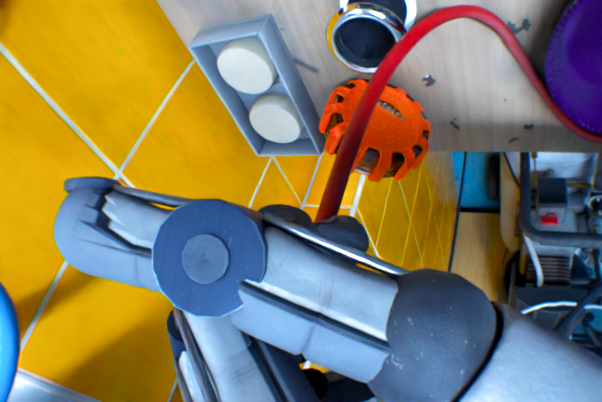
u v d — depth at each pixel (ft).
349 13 0.919
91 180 0.214
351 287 0.195
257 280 0.189
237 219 0.192
